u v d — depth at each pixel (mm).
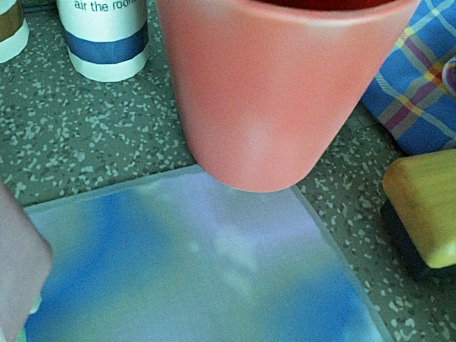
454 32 249
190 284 164
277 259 175
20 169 189
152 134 211
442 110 220
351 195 202
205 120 162
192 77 148
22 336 134
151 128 214
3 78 223
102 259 166
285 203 194
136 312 155
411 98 227
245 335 155
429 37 246
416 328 165
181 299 160
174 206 185
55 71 231
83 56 219
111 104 221
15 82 222
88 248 168
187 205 187
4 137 199
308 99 139
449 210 157
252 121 149
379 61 141
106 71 225
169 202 186
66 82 227
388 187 174
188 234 178
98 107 218
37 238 127
